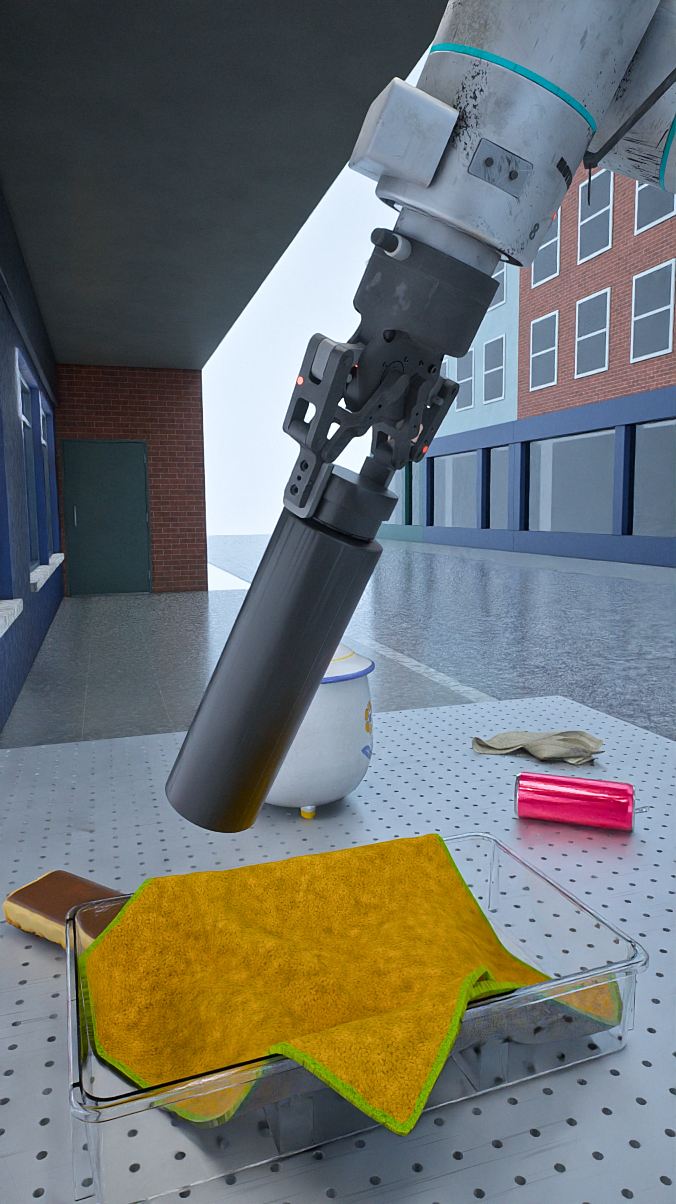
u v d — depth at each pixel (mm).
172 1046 507
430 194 388
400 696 4637
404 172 378
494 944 619
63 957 627
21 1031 538
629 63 392
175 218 5036
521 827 873
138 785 1018
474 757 1120
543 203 397
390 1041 419
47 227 5174
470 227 389
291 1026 491
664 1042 521
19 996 577
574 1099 472
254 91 3515
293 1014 501
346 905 616
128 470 10344
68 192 4609
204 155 4145
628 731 1242
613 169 472
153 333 8301
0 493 4612
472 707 1400
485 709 1385
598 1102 469
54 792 996
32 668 5568
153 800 965
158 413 10379
